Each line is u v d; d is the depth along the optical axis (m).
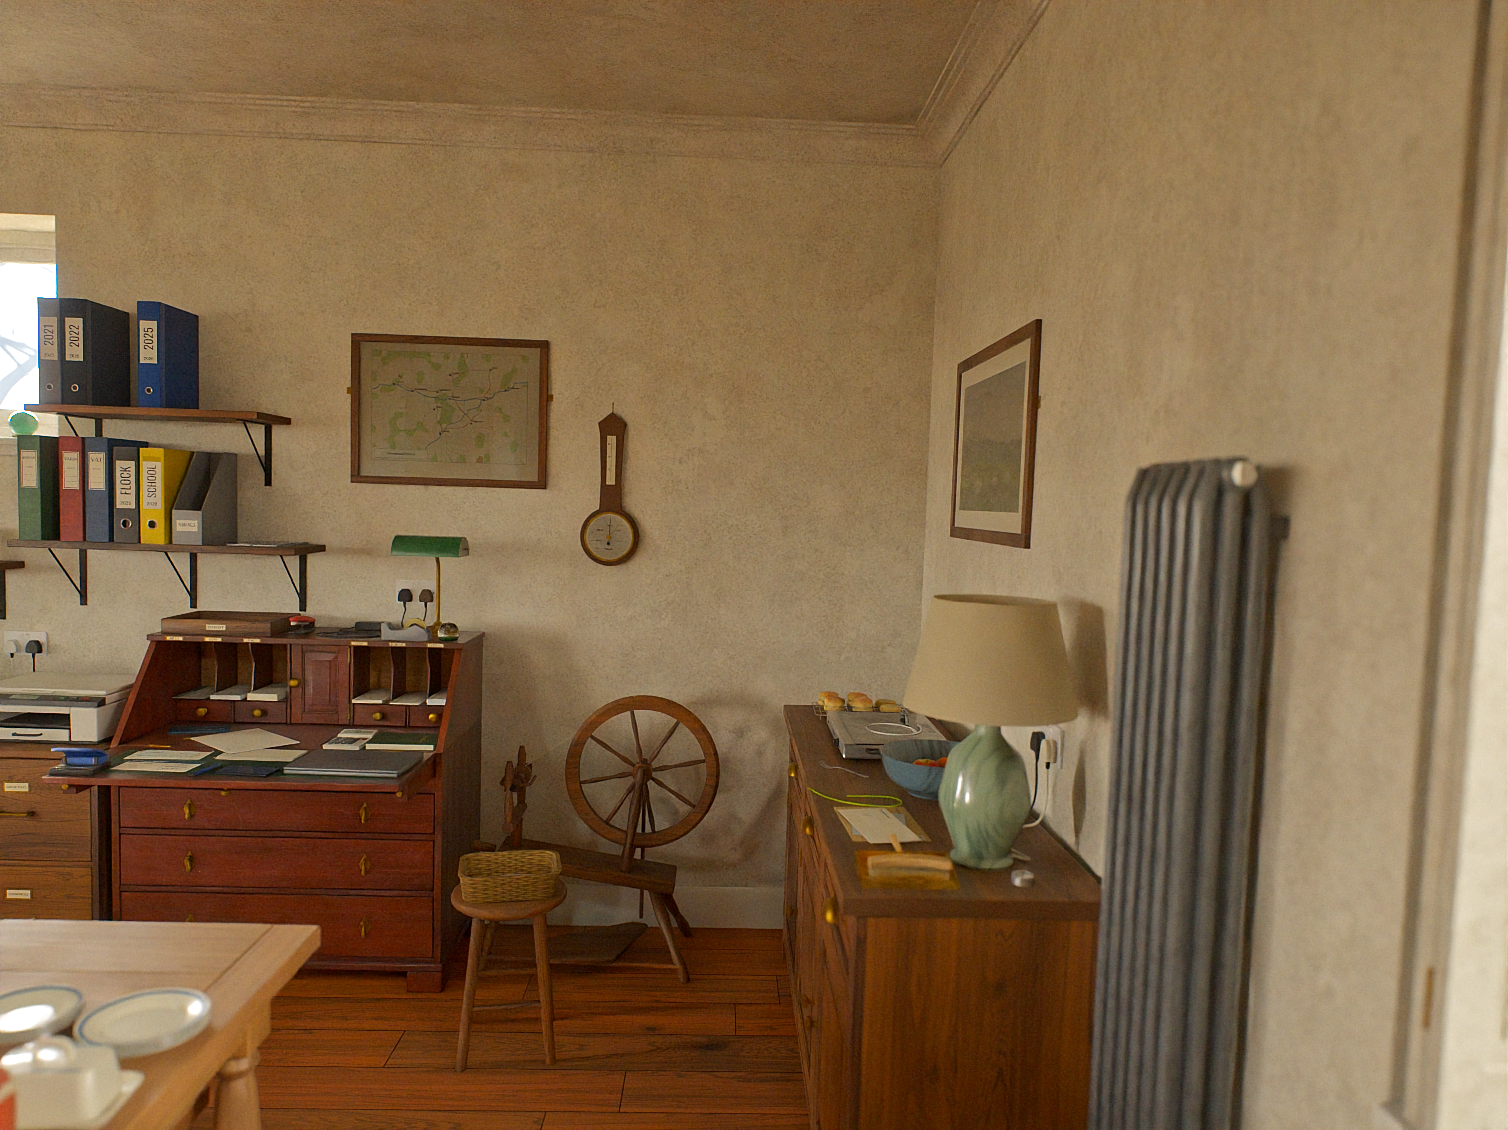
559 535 3.672
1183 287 1.673
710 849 3.774
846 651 3.738
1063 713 1.865
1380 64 1.180
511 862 2.987
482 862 2.967
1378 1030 1.133
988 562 2.831
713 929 3.759
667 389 3.648
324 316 3.589
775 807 3.771
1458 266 1.050
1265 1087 1.357
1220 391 1.537
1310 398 1.301
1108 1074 1.550
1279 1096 1.323
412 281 3.591
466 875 2.931
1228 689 1.329
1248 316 1.462
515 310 3.610
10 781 3.128
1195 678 1.323
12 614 3.626
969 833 1.940
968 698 1.844
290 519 3.635
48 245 3.780
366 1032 2.969
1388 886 1.123
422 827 3.185
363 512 3.642
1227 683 1.327
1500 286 0.971
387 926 3.203
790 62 3.026
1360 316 1.204
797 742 2.940
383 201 3.568
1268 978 1.358
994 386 2.789
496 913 2.747
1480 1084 1.019
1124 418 1.902
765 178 3.607
